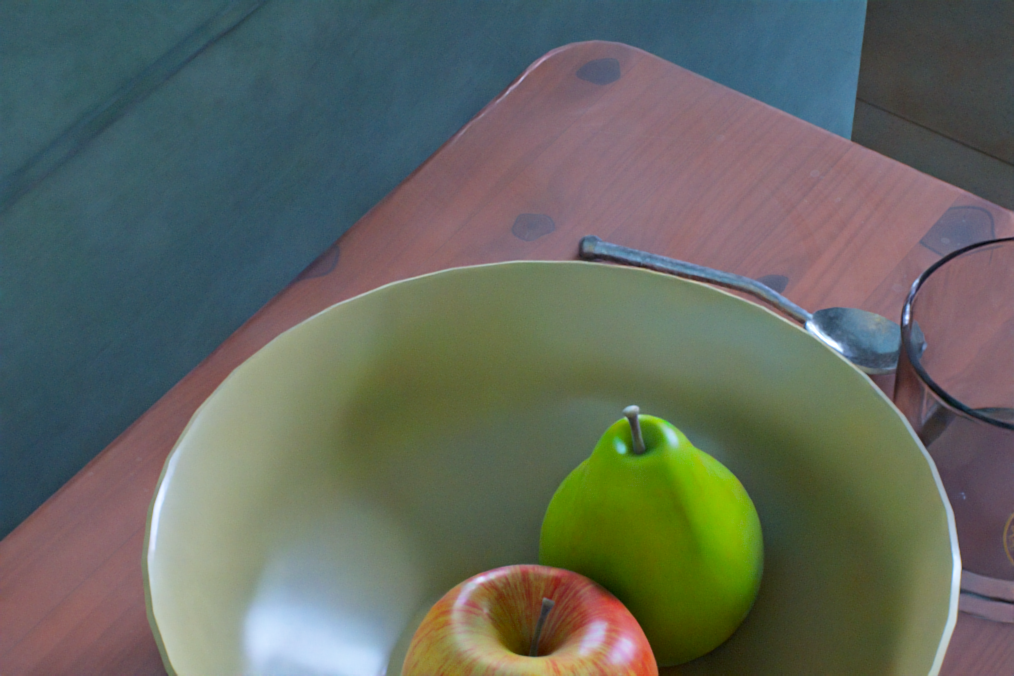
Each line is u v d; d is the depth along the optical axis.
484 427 0.907
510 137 1.050
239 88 1.054
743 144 1.048
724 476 0.834
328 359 0.879
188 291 1.078
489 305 0.894
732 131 1.053
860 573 0.856
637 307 0.893
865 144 2.192
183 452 0.835
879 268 1.001
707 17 1.371
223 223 1.078
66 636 0.882
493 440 0.907
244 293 1.112
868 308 0.987
